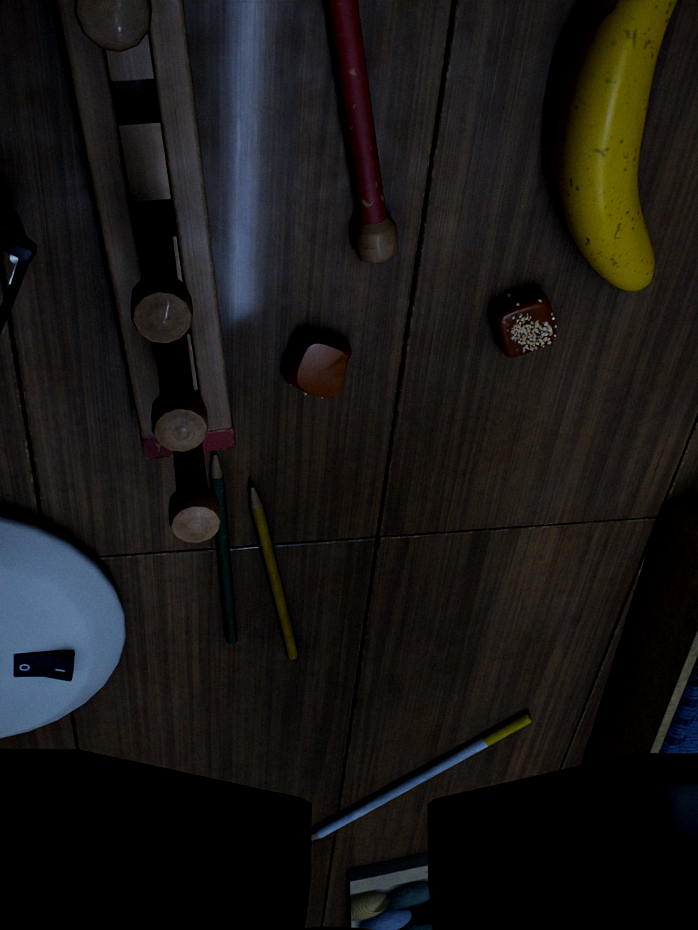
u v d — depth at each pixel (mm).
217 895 76
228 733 580
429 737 631
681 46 367
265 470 455
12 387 396
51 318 380
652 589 556
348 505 481
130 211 326
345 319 411
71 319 382
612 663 624
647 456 507
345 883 734
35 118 331
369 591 529
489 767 672
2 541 424
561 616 579
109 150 311
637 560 561
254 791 87
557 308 432
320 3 328
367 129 347
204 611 507
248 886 84
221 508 455
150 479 443
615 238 374
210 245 341
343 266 394
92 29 216
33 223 354
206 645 524
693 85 378
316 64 341
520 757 673
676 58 369
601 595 575
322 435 449
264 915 90
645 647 573
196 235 337
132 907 59
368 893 730
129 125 308
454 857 95
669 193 407
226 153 354
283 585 508
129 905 59
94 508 446
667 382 476
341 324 412
